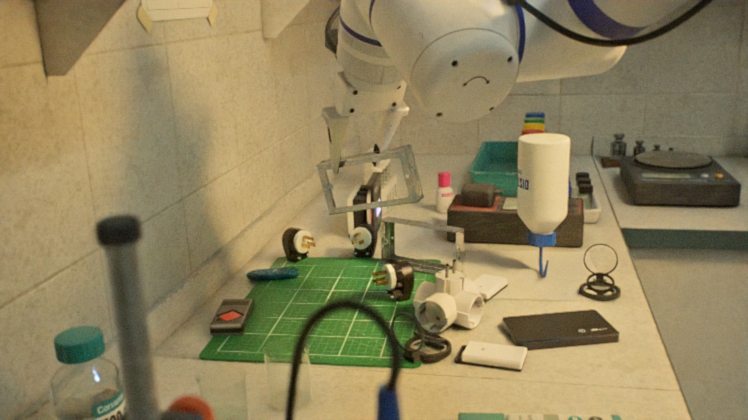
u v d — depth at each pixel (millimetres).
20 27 678
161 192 947
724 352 1367
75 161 765
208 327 973
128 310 263
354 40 812
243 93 1214
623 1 637
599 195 1525
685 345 1378
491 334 922
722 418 1403
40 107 708
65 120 747
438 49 648
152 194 925
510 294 1038
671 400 760
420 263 1157
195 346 920
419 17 676
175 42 978
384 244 1163
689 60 1795
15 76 673
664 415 734
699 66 1794
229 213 1167
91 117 792
